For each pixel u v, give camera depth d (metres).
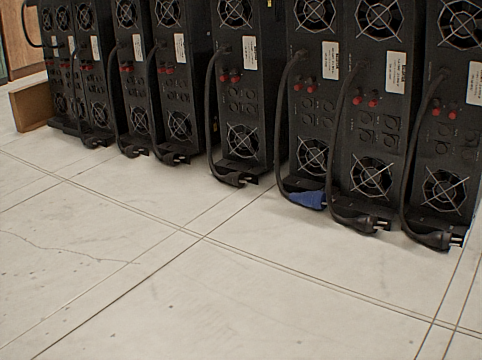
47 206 1.019
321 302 0.678
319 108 0.911
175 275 0.764
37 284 0.748
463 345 0.556
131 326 0.651
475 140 0.713
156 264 0.796
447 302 0.643
